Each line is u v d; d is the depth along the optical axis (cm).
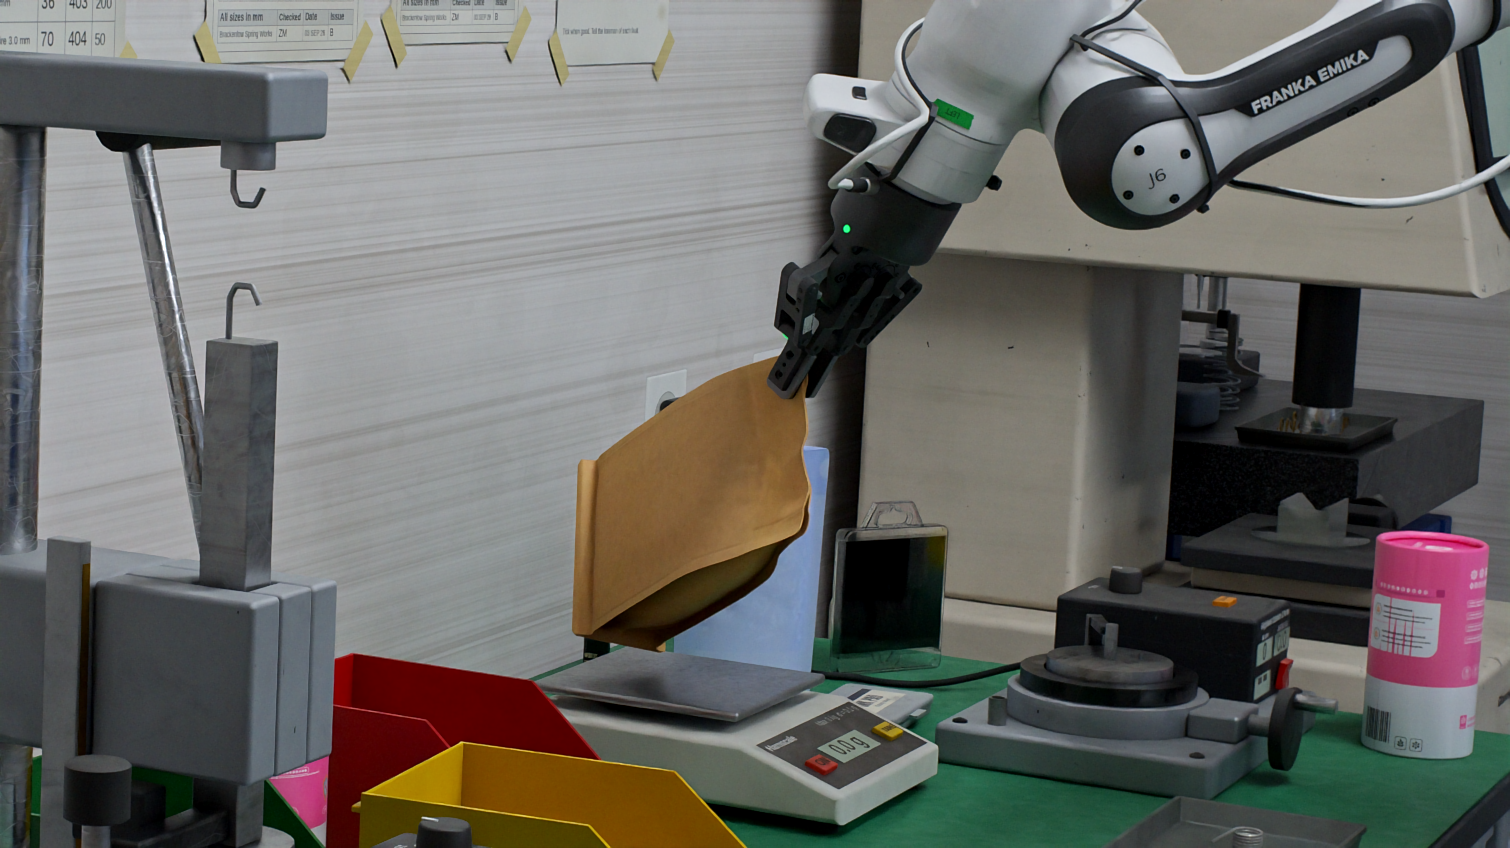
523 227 274.7
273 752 149.2
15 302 154.0
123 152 157.7
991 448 322.8
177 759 149.2
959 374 323.6
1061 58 221.8
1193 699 257.4
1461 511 427.2
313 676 151.6
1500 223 304.3
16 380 154.5
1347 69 214.3
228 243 236.1
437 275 262.9
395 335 258.1
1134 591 272.4
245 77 145.3
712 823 208.0
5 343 154.0
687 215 302.1
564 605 288.1
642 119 292.2
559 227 280.4
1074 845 234.4
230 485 149.4
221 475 149.6
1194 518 360.4
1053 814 242.6
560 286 281.6
